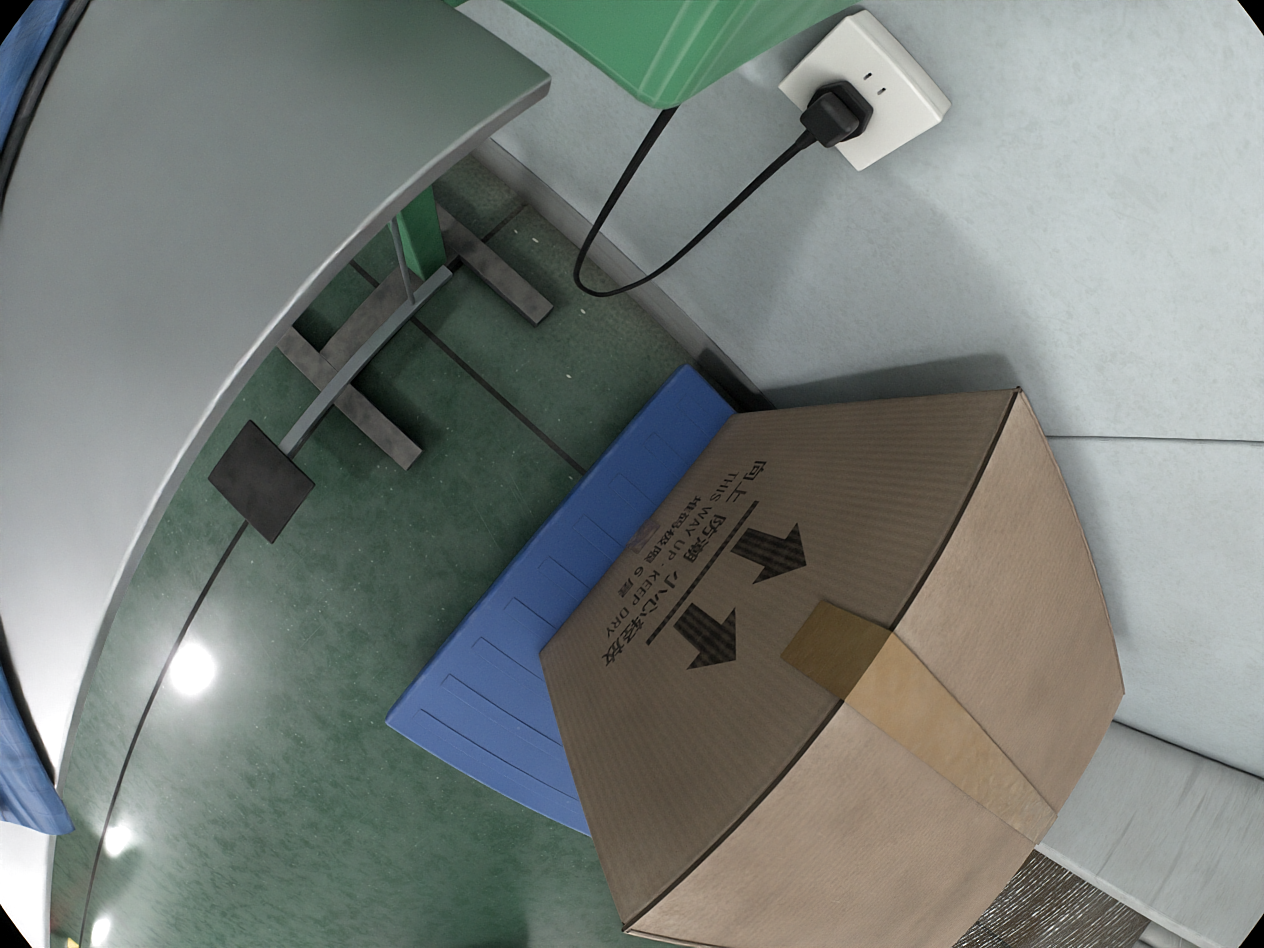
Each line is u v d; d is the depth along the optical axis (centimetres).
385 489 72.8
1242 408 16.9
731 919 24.3
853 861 27.0
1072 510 31.6
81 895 42.7
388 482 72.9
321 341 68.1
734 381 82.1
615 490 68.8
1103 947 48.6
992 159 22.9
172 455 5.2
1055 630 32.2
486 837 80.0
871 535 32.4
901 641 25.8
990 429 28.5
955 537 26.5
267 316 5.5
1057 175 19.9
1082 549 32.8
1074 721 36.6
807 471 45.1
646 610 51.5
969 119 21.8
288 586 68.5
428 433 74.3
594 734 41.8
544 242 77.3
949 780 29.1
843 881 27.1
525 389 78.2
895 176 30.3
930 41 18.9
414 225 50.1
